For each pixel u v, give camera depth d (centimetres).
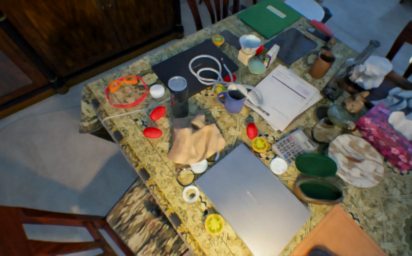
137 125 78.9
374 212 70.2
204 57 95.5
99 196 137.4
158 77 89.5
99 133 126.8
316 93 92.1
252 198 67.3
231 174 70.5
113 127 77.2
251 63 91.9
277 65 99.6
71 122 160.9
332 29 241.3
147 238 86.9
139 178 99.4
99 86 85.5
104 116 79.3
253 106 85.1
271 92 90.1
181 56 94.7
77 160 147.4
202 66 92.8
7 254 47.9
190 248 61.7
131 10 165.4
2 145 148.5
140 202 92.8
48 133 155.3
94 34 159.9
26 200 133.0
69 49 155.8
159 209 88.0
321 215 68.5
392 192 74.0
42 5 127.5
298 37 109.3
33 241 55.6
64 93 171.7
